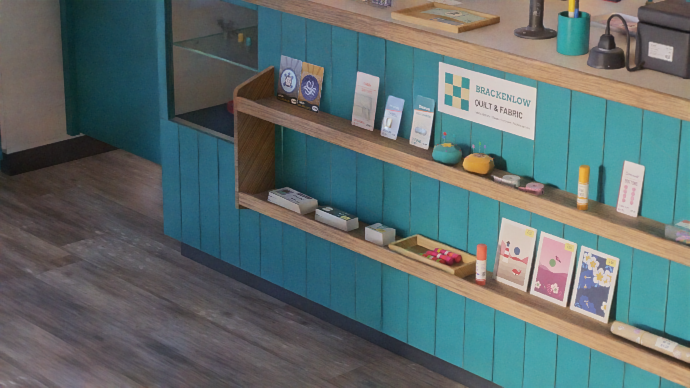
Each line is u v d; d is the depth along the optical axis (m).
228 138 4.512
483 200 3.788
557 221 3.629
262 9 4.234
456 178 3.652
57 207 5.245
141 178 5.517
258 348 4.255
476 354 3.928
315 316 4.445
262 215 4.439
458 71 3.750
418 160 3.732
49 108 5.540
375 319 4.181
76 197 5.335
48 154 5.610
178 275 4.717
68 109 5.569
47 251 4.886
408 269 3.845
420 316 4.048
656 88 3.305
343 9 3.943
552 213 3.459
